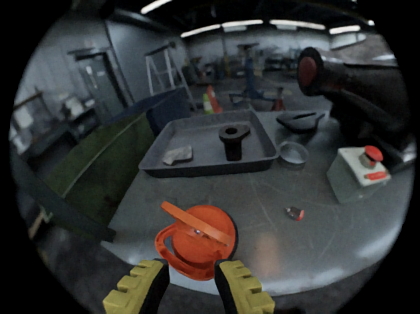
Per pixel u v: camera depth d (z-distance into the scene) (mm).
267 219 173
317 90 139
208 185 256
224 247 132
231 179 257
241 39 6118
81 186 216
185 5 3077
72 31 756
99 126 1794
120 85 2354
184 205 226
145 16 2160
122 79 2378
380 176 83
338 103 163
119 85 2317
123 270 409
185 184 269
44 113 759
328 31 3966
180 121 462
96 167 275
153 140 589
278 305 226
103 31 1414
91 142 596
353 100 120
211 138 395
